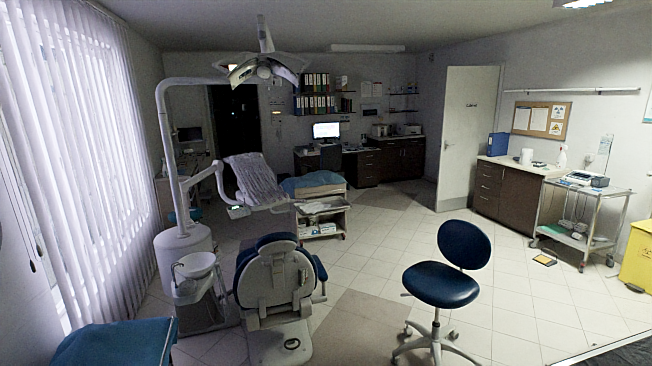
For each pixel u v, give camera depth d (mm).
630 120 2927
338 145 4830
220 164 2590
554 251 3403
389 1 2519
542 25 3614
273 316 2031
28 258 1421
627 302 2578
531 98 3866
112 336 1379
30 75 1458
